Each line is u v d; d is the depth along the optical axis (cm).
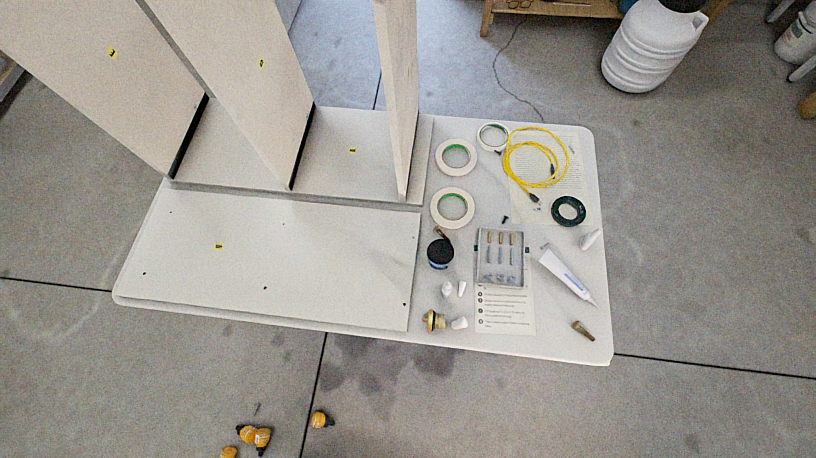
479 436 125.2
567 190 92.6
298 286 83.2
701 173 163.7
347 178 94.4
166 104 91.0
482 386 131.5
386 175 94.4
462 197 91.5
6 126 188.3
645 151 169.4
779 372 130.1
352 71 195.8
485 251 86.4
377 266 84.5
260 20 70.9
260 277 84.4
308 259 85.8
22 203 169.1
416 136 99.1
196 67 56.3
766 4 206.1
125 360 139.2
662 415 125.9
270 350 139.0
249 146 99.6
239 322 143.6
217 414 130.7
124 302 84.7
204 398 132.9
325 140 99.5
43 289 151.8
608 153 169.6
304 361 136.9
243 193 95.5
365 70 195.8
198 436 128.0
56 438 129.2
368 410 129.6
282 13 199.8
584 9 186.1
